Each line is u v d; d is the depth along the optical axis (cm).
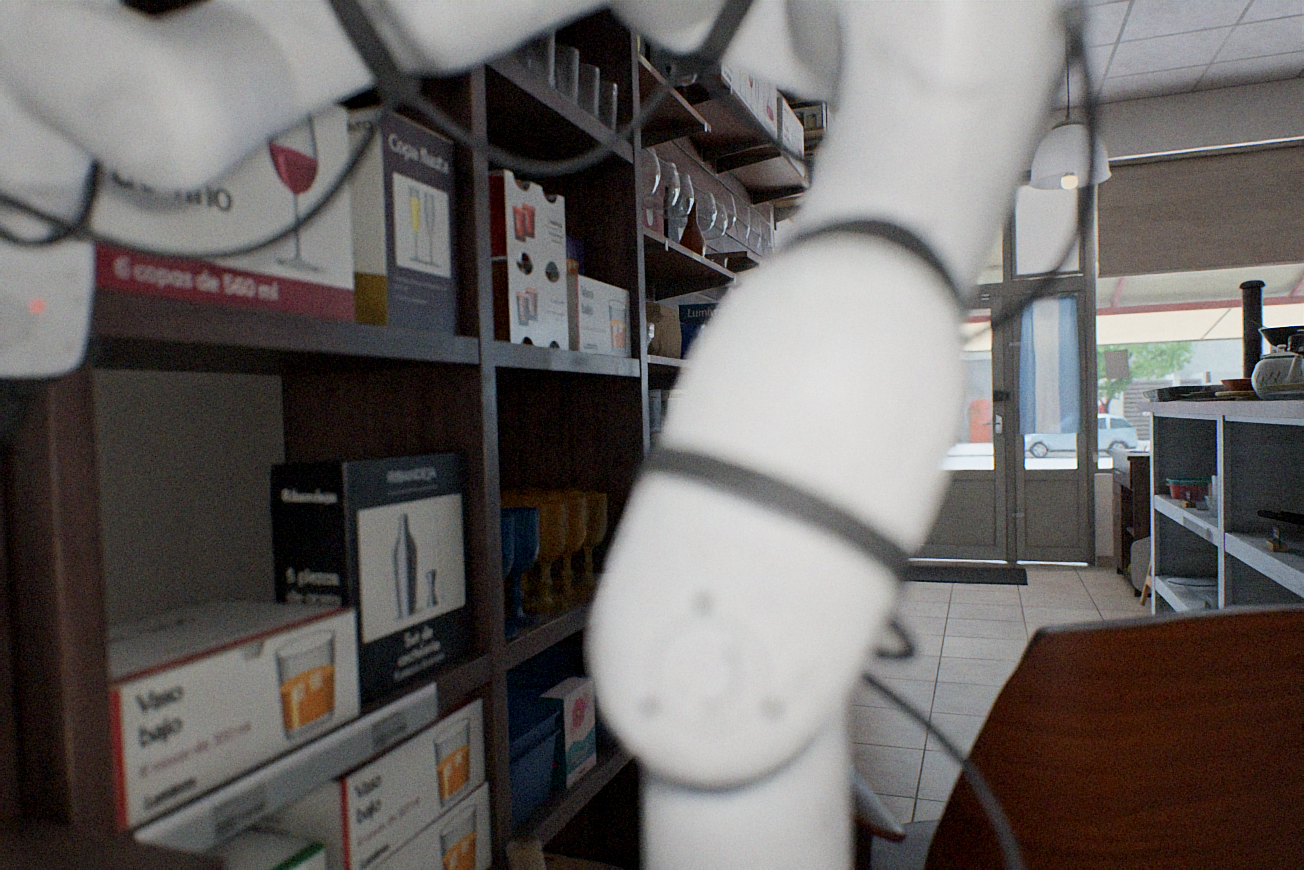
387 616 100.6
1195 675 85.1
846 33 35.8
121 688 68.0
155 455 108.4
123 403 104.4
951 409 28.5
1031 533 646.4
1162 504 363.7
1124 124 608.0
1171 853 88.9
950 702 348.7
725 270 255.3
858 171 35.6
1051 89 36.5
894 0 33.4
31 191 45.0
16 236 45.3
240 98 43.5
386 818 97.9
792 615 28.7
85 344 56.7
